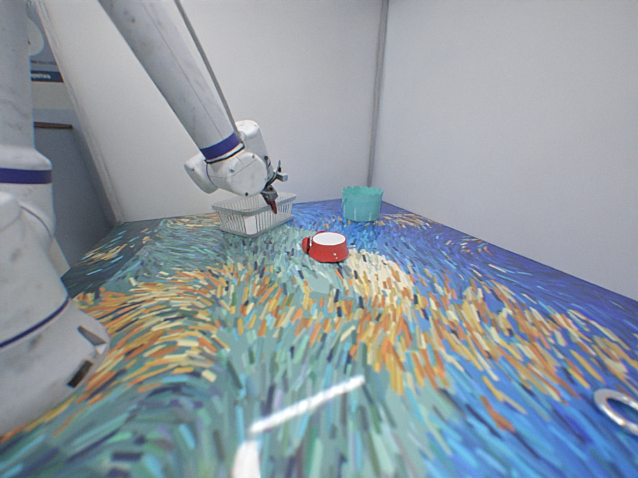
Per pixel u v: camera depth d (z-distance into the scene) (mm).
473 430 305
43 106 1695
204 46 911
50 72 1649
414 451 284
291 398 342
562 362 395
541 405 333
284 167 1206
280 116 1109
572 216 619
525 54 657
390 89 1159
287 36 1002
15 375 304
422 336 446
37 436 299
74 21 765
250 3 916
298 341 436
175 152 1003
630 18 489
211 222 1025
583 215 600
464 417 319
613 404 334
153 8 358
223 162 503
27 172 396
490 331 457
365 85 1208
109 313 504
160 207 1059
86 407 330
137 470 268
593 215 583
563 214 635
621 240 548
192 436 299
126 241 843
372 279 622
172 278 626
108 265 689
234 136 506
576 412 324
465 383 362
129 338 442
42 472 267
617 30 507
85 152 1876
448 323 477
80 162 1838
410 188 1139
